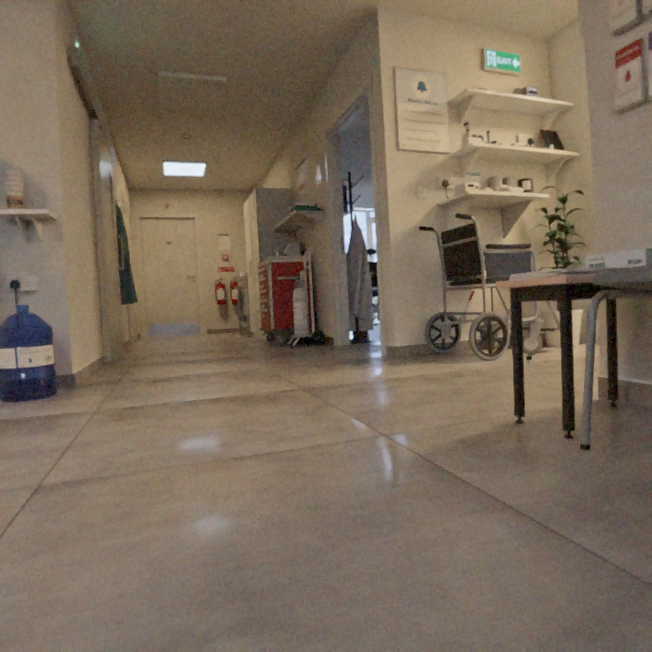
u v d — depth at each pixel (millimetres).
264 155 6396
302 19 3344
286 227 5355
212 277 8107
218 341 6030
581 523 782
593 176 1685
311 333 4863
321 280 4847
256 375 2785
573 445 1193
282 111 4967
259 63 3939
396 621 568
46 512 937
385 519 848
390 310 3366
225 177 7358
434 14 3351
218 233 8125
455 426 1445
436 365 2808
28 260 2572
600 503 852
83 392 2456
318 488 1011
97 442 1460
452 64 3446
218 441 1416
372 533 798
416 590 629
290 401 1967
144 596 642
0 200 2519
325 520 857
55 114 2599
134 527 859
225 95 4507
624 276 1031
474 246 2951
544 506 858
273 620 581
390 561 706
